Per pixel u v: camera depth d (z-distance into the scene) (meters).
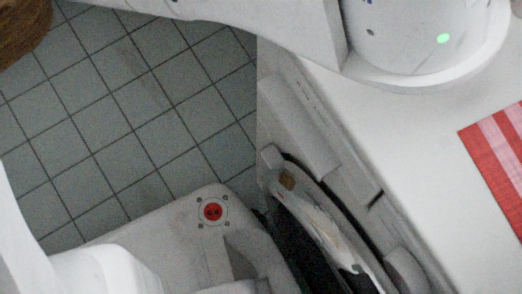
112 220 1.434
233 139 1.484
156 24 1.553
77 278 0.315
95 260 0.340
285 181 0.875
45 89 1.508
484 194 0.592
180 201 1.067
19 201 1.442
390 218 0.630
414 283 0.621
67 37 1.541
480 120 0.607
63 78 1.516
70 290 0.308
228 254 1.045
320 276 1.120
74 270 0.321
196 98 1.508
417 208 0.588
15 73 1.517
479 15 0.285
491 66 0.623
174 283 1.030
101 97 1.506
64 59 1.527
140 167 1.465
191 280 1.032
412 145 0.602
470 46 0.299
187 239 1.048
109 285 0.341
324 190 0.900
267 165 0.956
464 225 0.584
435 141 0.604
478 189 0.593
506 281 0.572
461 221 0.585
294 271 1.412
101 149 1.476
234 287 0.851
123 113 1.498
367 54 0.311
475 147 0.601
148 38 1.544
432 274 0.605
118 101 1.503
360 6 0.282
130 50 1.535
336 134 0.640
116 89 1.513
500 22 0.311
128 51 1.535
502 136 0.604
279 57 0.676
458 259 0.577
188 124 1.492
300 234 1.082
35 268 0.143
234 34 1.552
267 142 1.038
